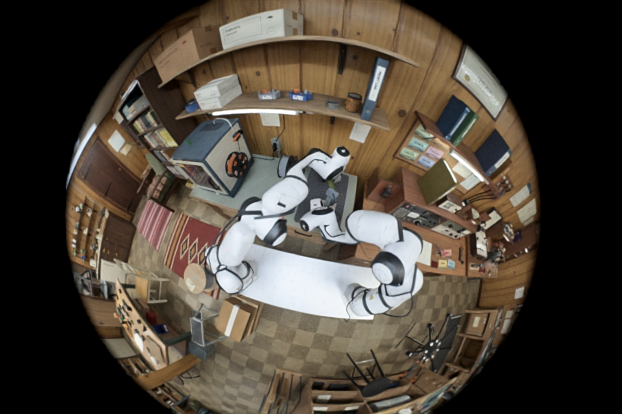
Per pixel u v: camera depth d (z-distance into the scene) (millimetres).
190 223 1791
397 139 714
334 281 863
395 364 968
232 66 474
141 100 374
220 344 1150
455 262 853
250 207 501
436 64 171
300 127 891
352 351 1162
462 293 1252
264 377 979
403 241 338
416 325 1206
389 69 349
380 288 436
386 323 1286
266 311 1393
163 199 1632
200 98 499
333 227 658
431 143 593
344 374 1003
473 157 387
